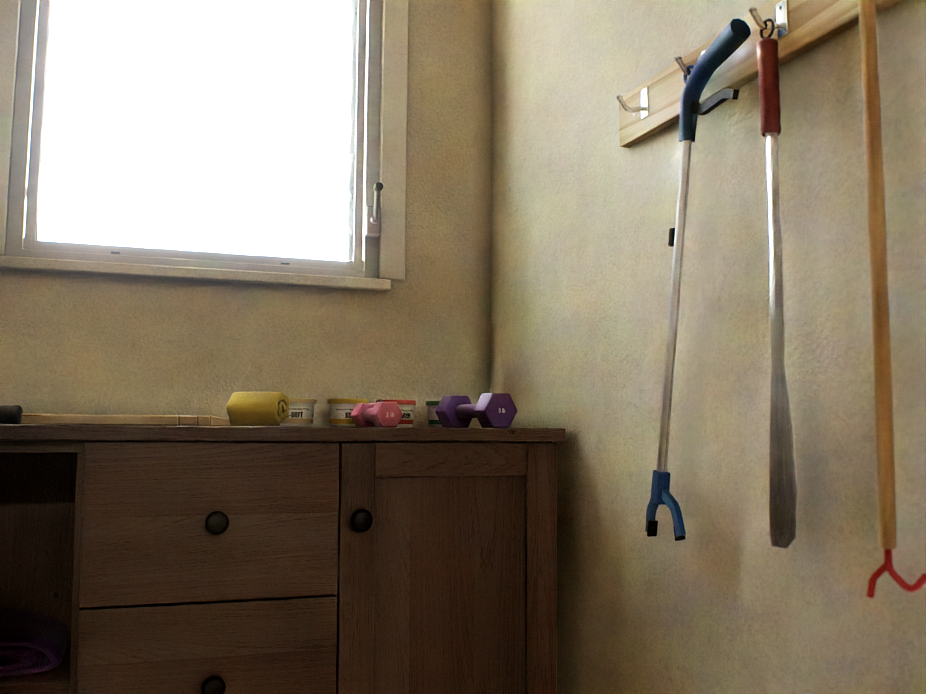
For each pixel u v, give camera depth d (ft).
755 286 3.736
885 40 3.114
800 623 3.407
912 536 2.935
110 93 5.853
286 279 5.867
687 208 4.215
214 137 5.926
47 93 5.740
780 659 3.502
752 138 3.784
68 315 5.483
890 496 2.841
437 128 6.425
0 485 5.183
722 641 3.846
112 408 5.528
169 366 5.665
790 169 3.557
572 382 5.237
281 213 6.255
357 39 6.325
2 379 5.327
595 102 5.095
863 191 3.192
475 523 4.916
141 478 4.320
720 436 3.919
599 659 4.822
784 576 3.503
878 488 2.870
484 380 6.393
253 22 6.327
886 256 2.917
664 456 4.075
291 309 5.961
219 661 4.374
